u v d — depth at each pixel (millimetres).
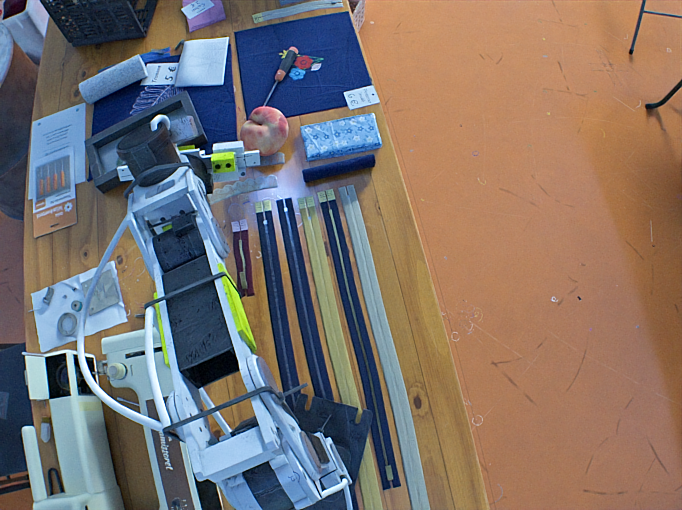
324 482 542
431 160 1725
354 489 706
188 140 841
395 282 808
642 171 1733
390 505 699
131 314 785
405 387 756
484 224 1653
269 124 811
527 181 1706
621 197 1696
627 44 1943
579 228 1654
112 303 786
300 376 760
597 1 2025
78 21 883
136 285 800
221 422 452
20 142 1139
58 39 980
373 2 1964
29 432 578
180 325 381
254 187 857
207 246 435
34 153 881
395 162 875
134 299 793
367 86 925
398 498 703
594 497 1370
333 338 778
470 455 723
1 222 1640
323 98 915
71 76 942
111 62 950
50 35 985
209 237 448
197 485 699
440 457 722
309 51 951
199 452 305
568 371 1501
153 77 928
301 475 340
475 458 722
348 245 826
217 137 884
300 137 889
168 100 867
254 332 780
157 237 447
